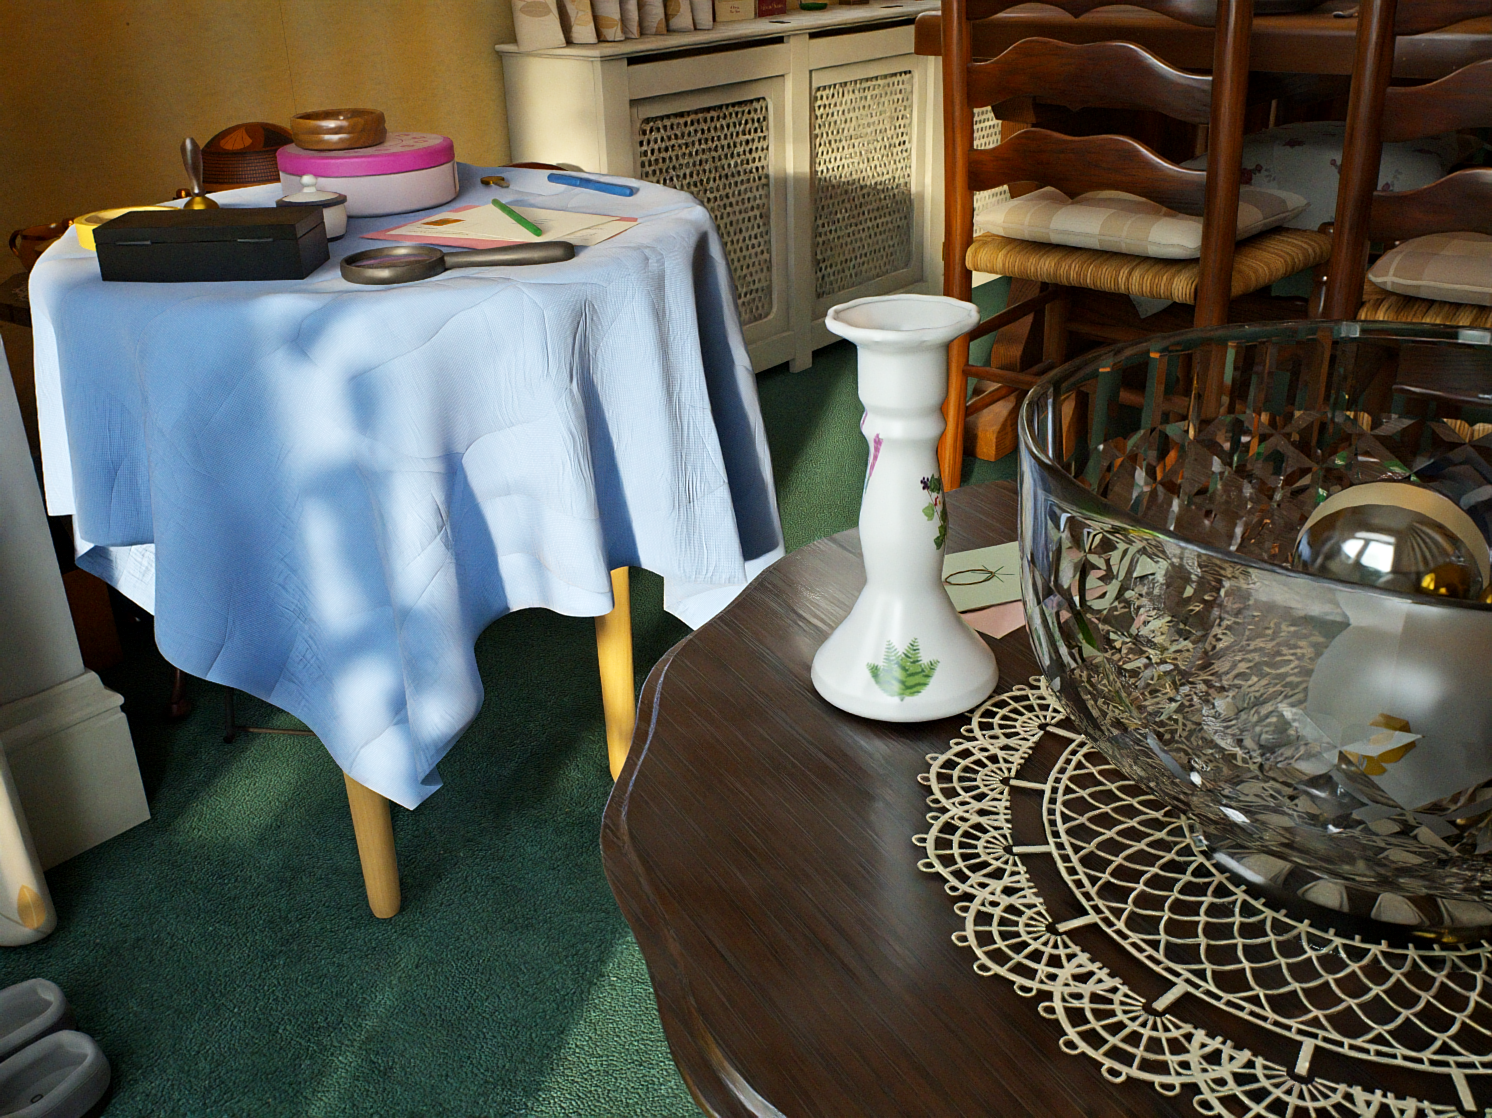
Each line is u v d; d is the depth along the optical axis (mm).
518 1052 1269
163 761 1724
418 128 2463
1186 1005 374
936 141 3264
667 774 480
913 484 486
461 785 1659
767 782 474
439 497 1119
